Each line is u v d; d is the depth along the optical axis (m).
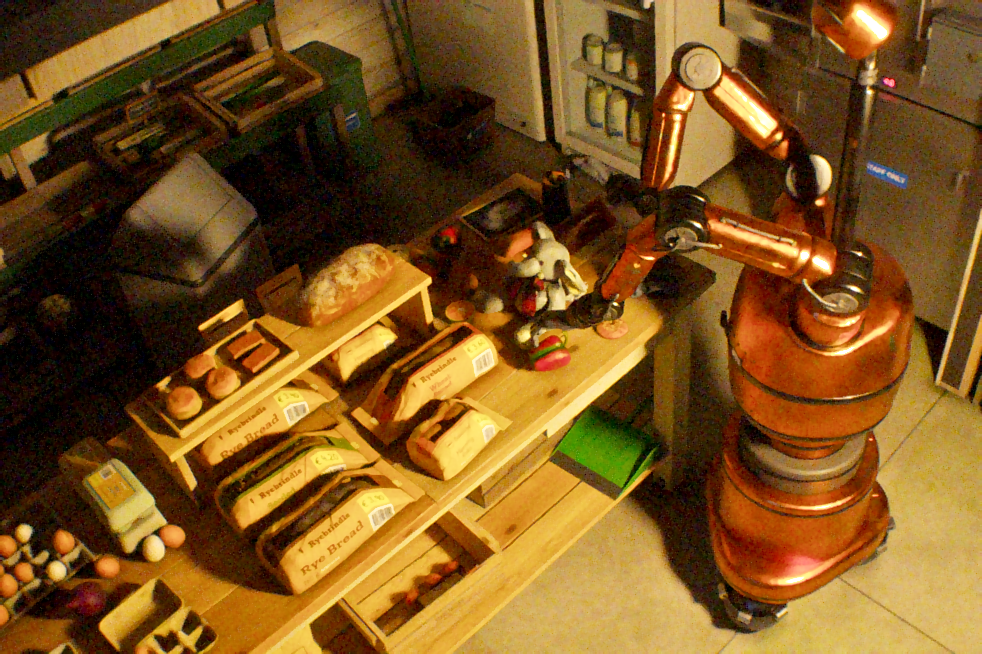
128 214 2.836
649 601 2.675
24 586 1.905
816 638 2.530
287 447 2.005
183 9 0.655
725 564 2.458
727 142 4.010
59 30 0.500
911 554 2.677
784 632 2.556
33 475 3.253
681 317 2.471
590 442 2.855
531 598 2.724
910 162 2.907
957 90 2.596
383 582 2.576
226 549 1.955
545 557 2.591
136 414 1.994
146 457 2.160
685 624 2.610
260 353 2.052
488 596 2.519
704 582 2.698
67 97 3.214
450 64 4.501
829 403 2.010
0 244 3.097
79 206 3.212
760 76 3.998
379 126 4.656
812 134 3.137
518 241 2.506
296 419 2.164
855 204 1.864
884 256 2.039
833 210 2.049
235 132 3.420
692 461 3.012
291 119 3.506
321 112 3.595
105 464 1.968
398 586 2.562
